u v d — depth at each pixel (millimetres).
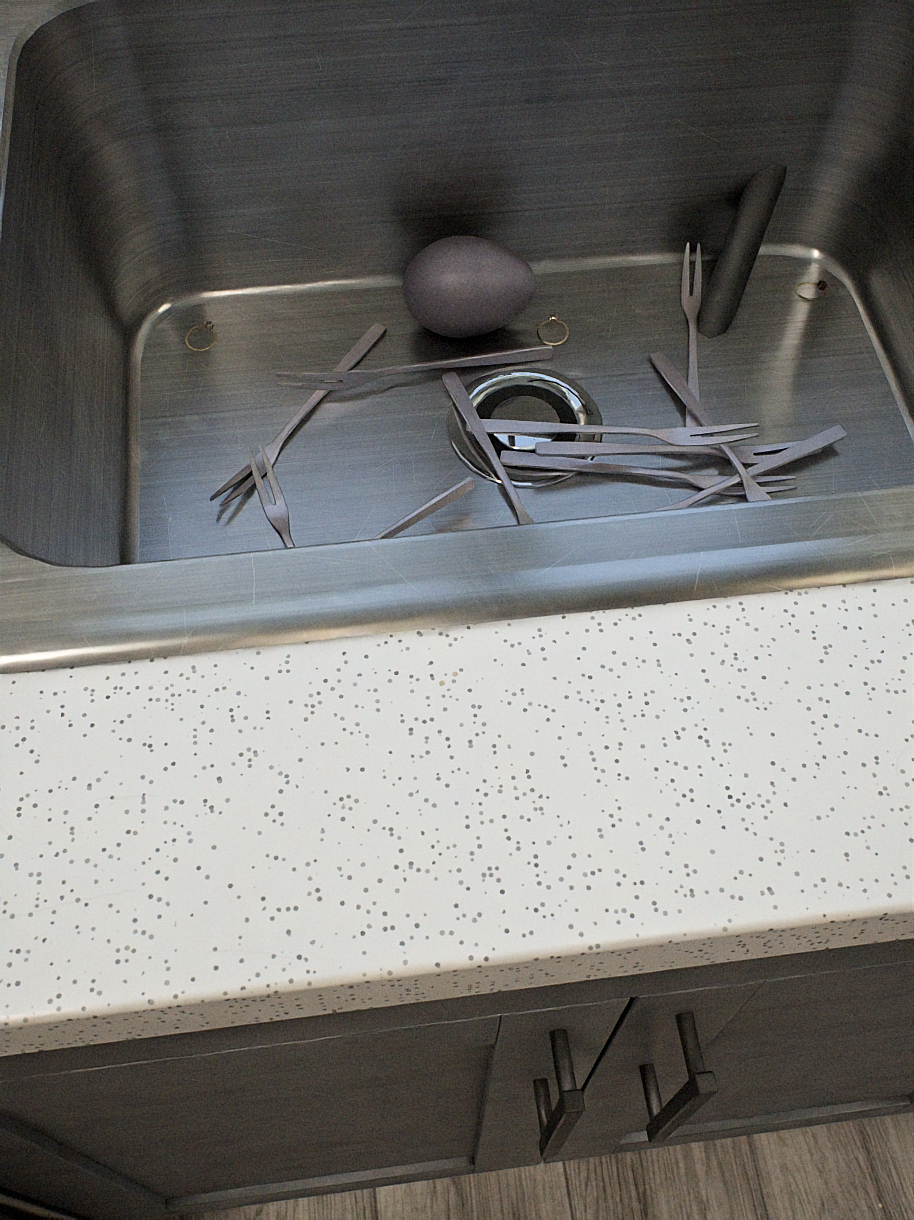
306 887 365
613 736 392
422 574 421
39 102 599
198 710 396
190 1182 934
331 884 366
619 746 391
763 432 704
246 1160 875
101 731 391
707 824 377
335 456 691
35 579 419
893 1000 677
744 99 693
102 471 627
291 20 621
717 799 381
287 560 424
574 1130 905
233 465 687
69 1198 867
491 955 355
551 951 356
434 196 720
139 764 386
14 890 364
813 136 719
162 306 747
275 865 369
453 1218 1134
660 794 382
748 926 361
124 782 382
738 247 738
